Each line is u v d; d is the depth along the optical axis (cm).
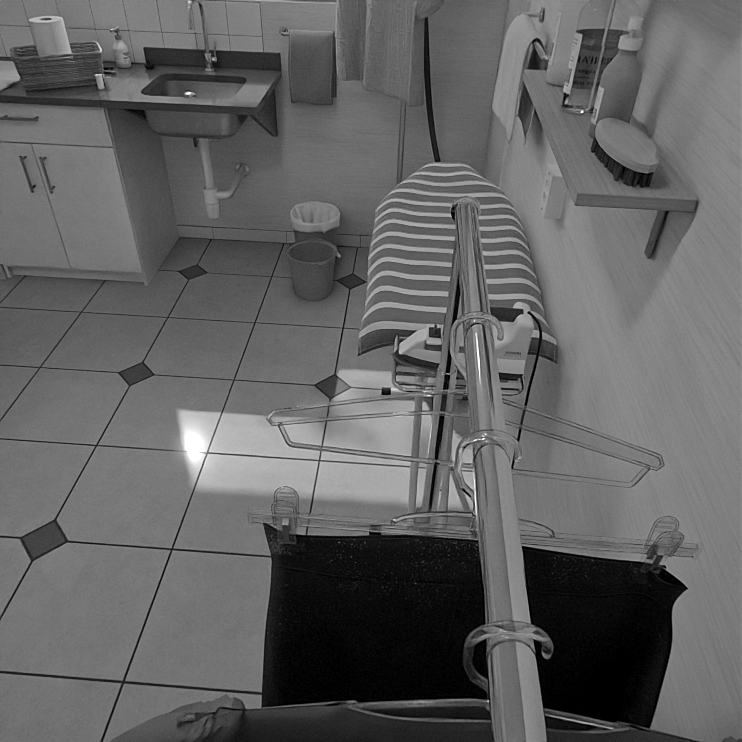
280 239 341.7
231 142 310.3
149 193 301.5
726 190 72.9
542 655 59.1
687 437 78.7
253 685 162.5
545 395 153.8
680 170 85.6
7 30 284.1
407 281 152.3
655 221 91.0
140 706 157.9
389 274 153.3
